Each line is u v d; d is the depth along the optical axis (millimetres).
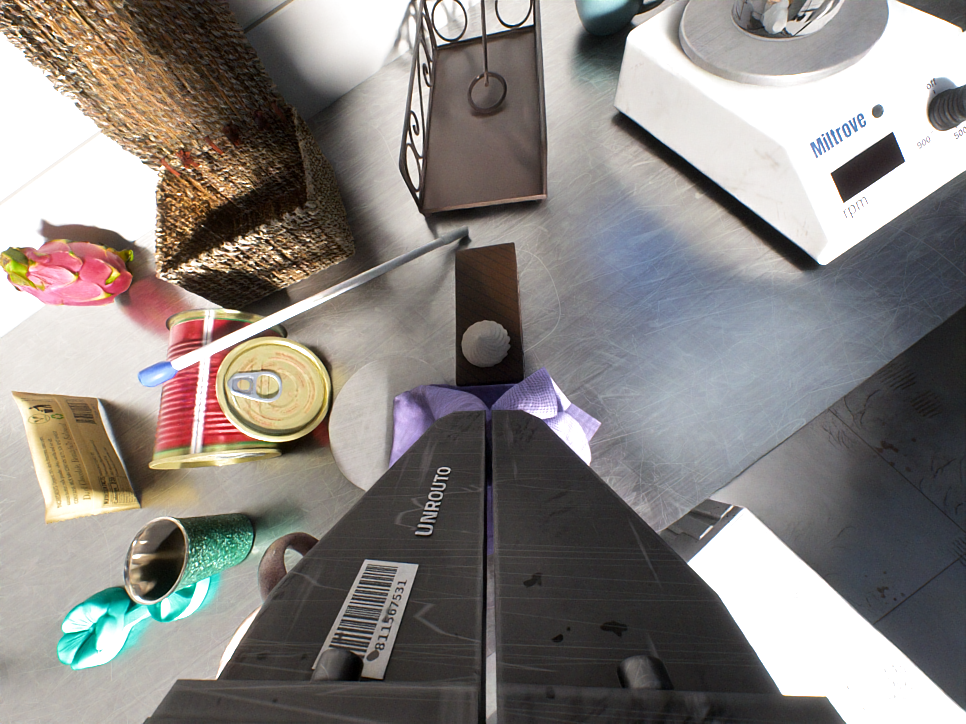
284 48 375
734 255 273
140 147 321
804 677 208
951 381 938
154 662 267
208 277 307
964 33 220
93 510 280
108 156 363
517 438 88
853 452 935
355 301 335
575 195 321
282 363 284
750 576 229
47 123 321
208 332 253
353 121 421
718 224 283
